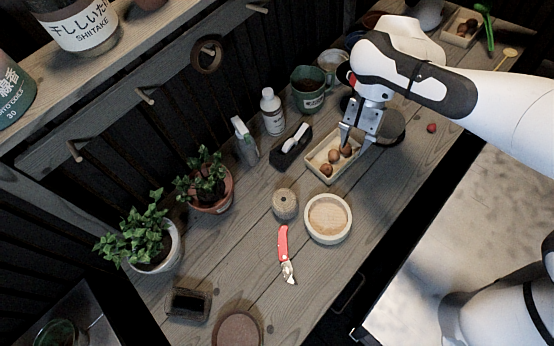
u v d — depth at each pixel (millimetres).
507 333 526
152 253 809
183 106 967
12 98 460
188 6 567
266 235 926
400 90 531
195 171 964
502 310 540
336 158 992
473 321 564
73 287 957
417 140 1012
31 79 503
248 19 977
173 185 1090
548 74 1228
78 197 861
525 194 1003
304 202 962
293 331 785
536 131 382
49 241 869
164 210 841
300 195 976
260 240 921
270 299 833
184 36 760
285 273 853
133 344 1358
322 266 856
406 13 1251
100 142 821
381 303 907
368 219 903
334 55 1181
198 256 925
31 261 860
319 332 1447
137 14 580
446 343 827
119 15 588
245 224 955
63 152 684
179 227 984
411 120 1056
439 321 858
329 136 1031
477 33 1195
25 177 643
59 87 502
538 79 416
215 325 790
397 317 883
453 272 920
